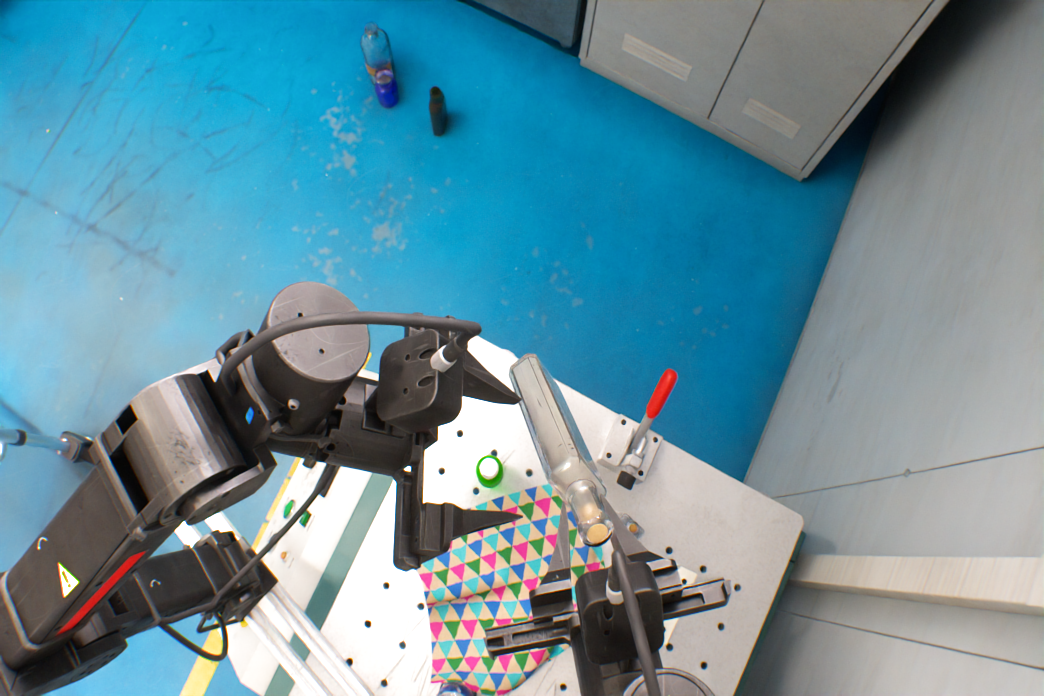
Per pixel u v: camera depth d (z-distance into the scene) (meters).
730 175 1.937
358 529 1.086
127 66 1.971
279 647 0.921
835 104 1.601
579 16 1.805
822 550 1.142
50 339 1.805
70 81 1.960
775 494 1.500
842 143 1.967
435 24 2.011
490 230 1.889
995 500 0.746
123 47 1.984
